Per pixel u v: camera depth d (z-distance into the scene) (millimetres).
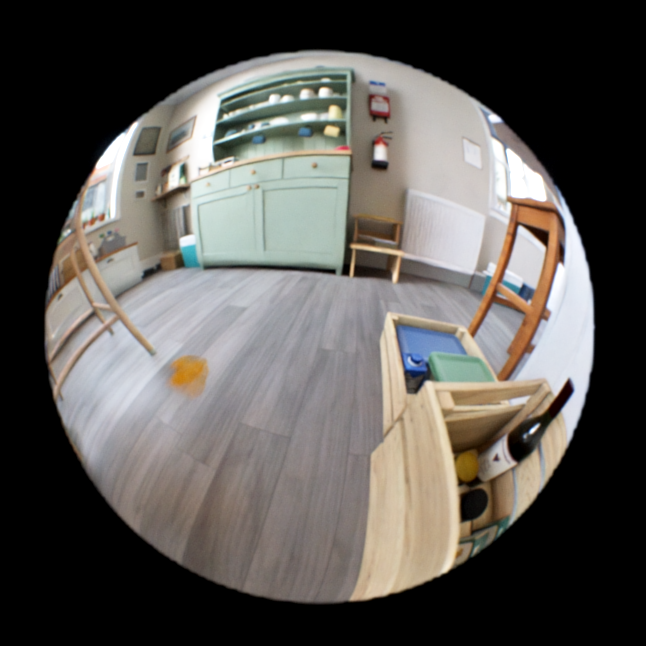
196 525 131
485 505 91
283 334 653
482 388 151
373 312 825
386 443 236
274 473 269
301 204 1016
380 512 158
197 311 776
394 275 1207
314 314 783
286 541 151
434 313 862
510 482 109
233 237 1206
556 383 110
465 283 1415
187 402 372
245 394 425
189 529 115
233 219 1125
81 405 177
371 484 238
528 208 189
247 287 1034
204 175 904
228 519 168
